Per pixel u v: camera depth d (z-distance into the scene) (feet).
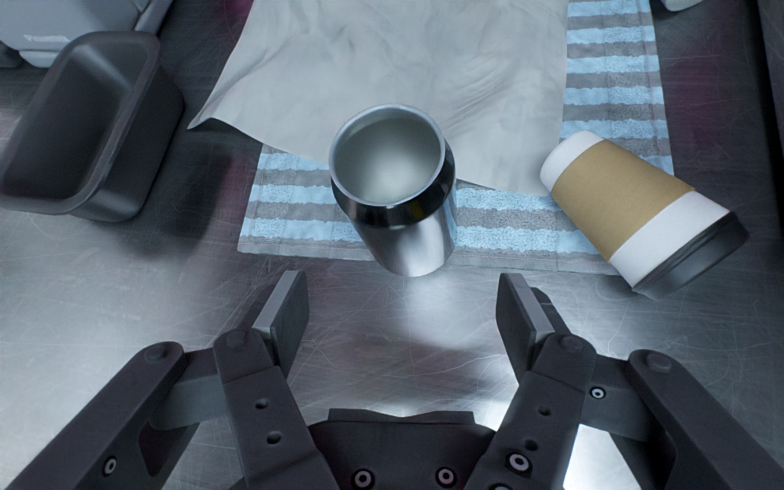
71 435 0.255
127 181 1.083
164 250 1.109
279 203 1.082
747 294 0.821
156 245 1.119
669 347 0.812
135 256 1.119
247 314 0.407
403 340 0.909
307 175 1.098
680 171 0.936
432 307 0.924
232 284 1.035
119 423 0.263
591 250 0.894
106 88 1.262
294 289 0.430
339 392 0.893
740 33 1.037
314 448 0.226
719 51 1.030
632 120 0.988
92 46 1.169
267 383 0.273
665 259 0.686
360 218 0.642
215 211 1.126
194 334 1.004
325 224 1.034
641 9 1.101
